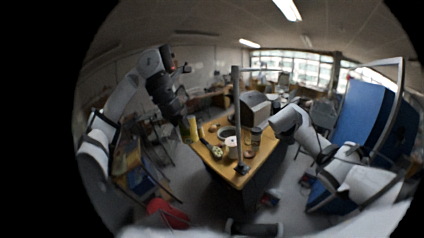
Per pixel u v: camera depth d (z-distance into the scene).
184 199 0.970
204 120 2.939
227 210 0.953
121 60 0.762
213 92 2.880
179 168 1.419
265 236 0.575
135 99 1.546
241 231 0.611
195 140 0.376
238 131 0.438
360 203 0.078
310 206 0.867
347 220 0.517
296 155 1.647
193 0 0.515
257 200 1.098
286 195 1.136
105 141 0.063
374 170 0.087
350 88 0.798
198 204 0.959
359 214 0.479
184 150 1.815
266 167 0.799
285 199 1.084
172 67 0.217
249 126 0.912
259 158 0.658
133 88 0.141
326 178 0.173
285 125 0.346
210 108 3.769
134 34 0.485
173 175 1.268
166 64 0.199
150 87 0.178
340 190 0.138
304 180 1.146
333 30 1.026
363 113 0.461
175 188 1.078
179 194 1.014
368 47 0.788
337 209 0.625
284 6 0.725
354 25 0.510
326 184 0.171
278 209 0.967
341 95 2.463
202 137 0.793
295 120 0.362
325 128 1.189
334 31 1.044
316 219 0.734
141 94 1.673
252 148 0.718
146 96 1.826
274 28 1.753
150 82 0.172
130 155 0.458
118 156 0.400
